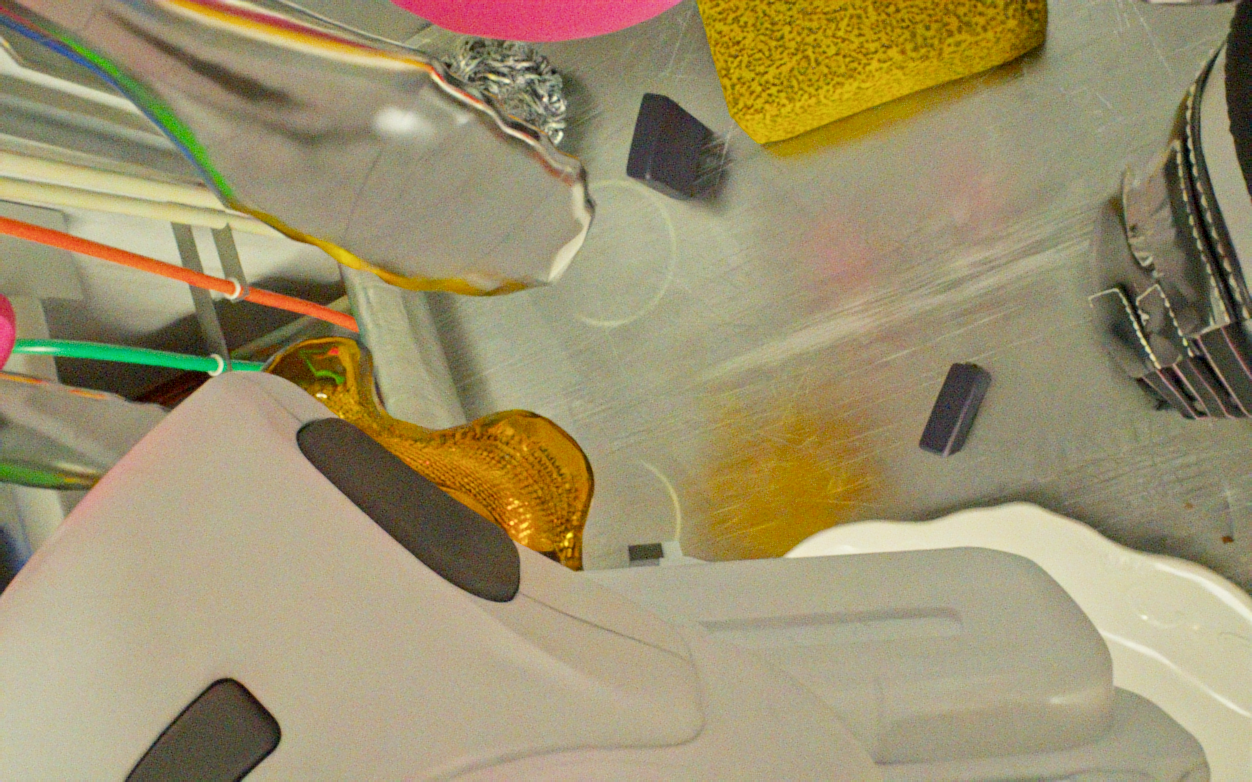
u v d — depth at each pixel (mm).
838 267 489
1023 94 459
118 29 107
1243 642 399
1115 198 370
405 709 107
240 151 129
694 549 516
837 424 489
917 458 476
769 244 501
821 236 492
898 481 479
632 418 528
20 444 180
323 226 148
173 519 112
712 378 512
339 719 108
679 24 518
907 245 477
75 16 103
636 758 103
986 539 434
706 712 116
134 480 114
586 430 537
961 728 176
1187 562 399
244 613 110
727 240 509
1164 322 298
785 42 452
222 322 1059
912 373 476
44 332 672
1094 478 449
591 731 105
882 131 481
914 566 231
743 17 460
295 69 121
